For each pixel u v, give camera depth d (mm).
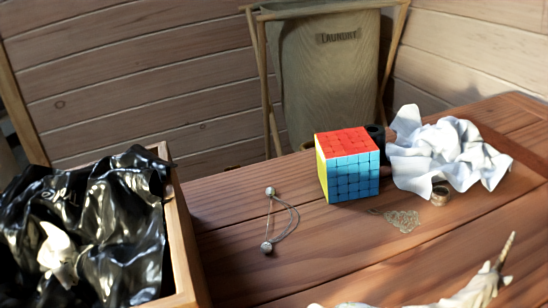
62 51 1038
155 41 1125
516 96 582
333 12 830
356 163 377
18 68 1009
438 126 451
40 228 265
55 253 251
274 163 495
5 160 1074
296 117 1015
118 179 277
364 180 387
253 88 1303
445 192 372
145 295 213
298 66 911
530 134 461
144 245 243
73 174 292
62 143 1165
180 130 1287
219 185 464
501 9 624
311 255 334
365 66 947
